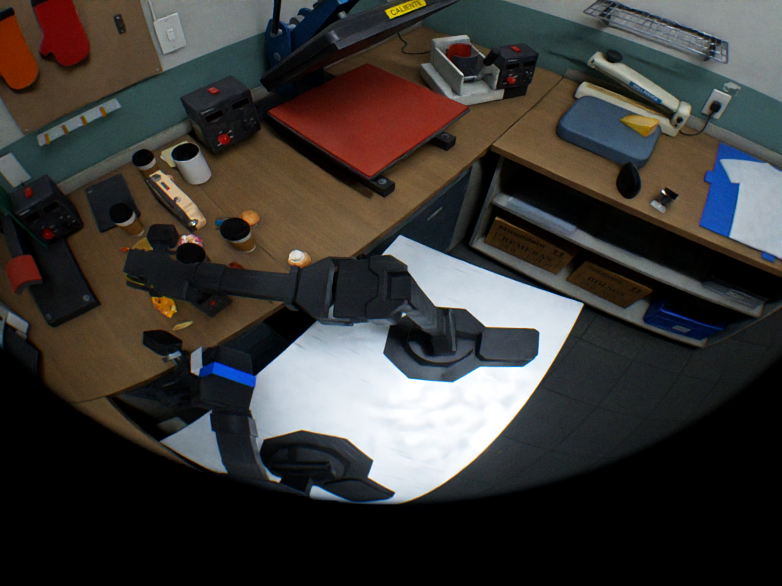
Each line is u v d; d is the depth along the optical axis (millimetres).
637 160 1018
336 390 540
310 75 1296
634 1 1172
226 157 1082
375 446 410
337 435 433
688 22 1072
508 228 1458
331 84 1188
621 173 1011
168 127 1114
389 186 966
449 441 420
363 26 736
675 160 1063
